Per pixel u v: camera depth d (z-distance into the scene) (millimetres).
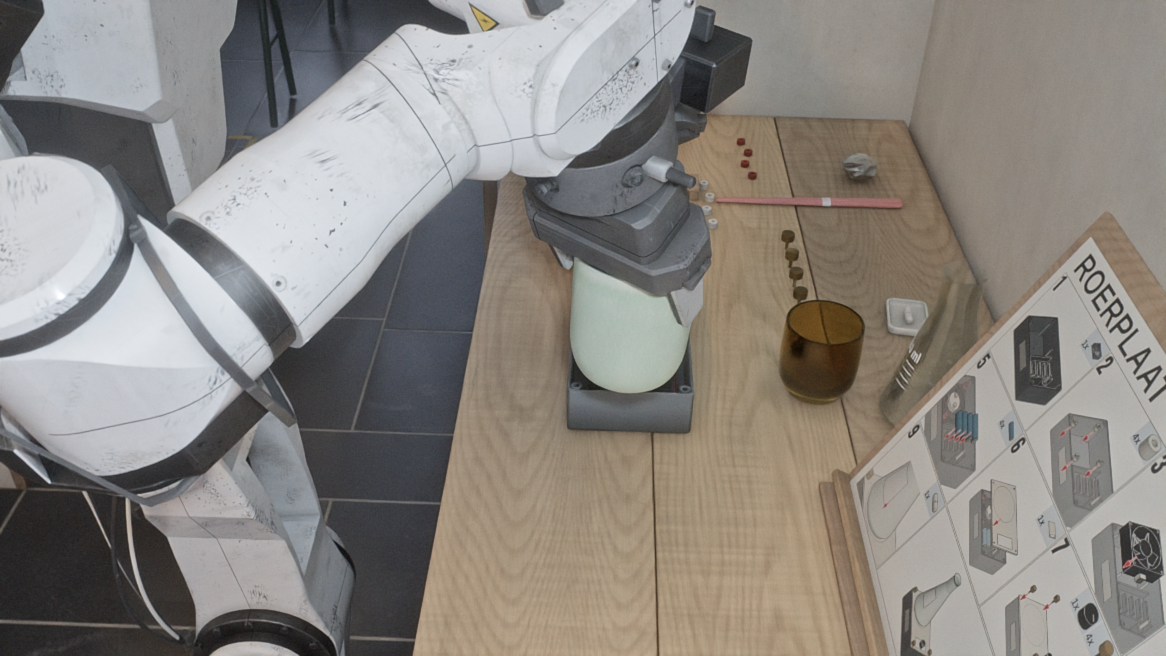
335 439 2317
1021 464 815
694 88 640
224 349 409
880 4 1562
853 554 936
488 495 1018
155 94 716
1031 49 1196
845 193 1477
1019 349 873
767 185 1491
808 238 1385
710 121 1643
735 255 1350
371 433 2334
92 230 376
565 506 1008
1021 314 889
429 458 2276
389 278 2799
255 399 459
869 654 874
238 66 3823
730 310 1258
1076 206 1069
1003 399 865
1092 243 847
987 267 1310
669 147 590
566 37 451
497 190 1758
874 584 915
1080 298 833
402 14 4233
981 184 1340
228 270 407
